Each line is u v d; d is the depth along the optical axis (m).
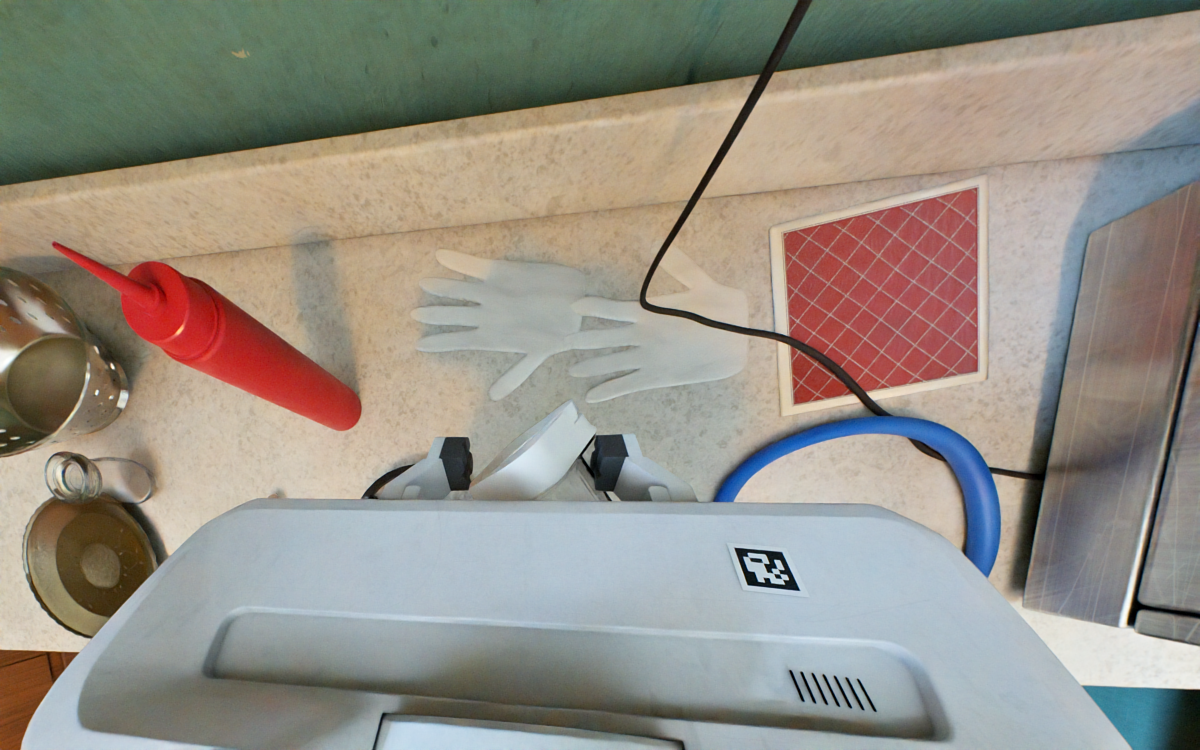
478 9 0.187
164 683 0.057
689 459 0.306
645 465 0.100
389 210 0.283
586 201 0.278
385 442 0.334
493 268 0.300
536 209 0.285
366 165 0.246
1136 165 0.248
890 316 0.271
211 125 0.241
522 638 0.061
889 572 0.061
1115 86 0.207
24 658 0.687
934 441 0.267
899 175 0.261
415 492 0.099
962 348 0.268
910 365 0.274
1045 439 0.275
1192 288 0.207
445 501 0.085
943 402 0.279
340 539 0.078
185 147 0.255
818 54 0.209
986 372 0.269
